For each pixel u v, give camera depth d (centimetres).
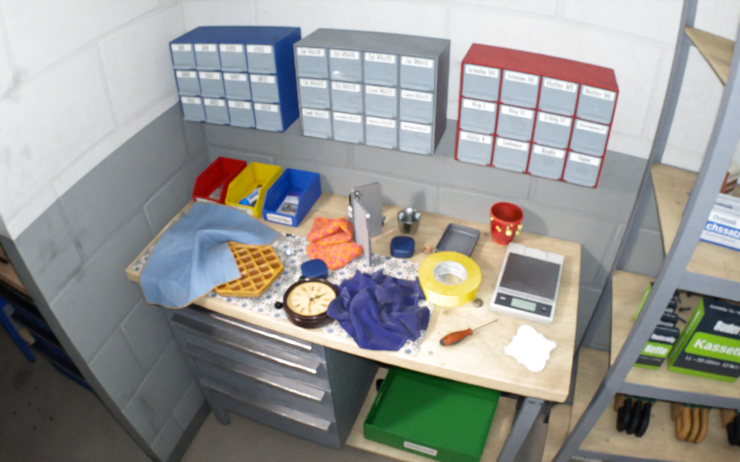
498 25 102.8
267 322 112.8
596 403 108.1
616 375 99.9
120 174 120.0
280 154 147.5
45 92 88.9
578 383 141.7
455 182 133.0
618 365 97.8
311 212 142.5
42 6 80.1
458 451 145.6
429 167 132.9
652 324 87.8
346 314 108.2
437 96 105.8
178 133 140.1
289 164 148.8
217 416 179.0
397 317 107.3
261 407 148.4
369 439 161.2
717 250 82.0
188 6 124.9
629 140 107.5
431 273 117.2
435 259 120.8
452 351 104.2
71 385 192.0
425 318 110.2
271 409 147.6
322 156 142.7
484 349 104.2
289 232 135.8
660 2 84.7
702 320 89.3
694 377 99.0
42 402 182.3
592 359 148.4
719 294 77.9
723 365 93.7
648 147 106.4
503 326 108.9
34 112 87.3
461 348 104.7
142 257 128.2
